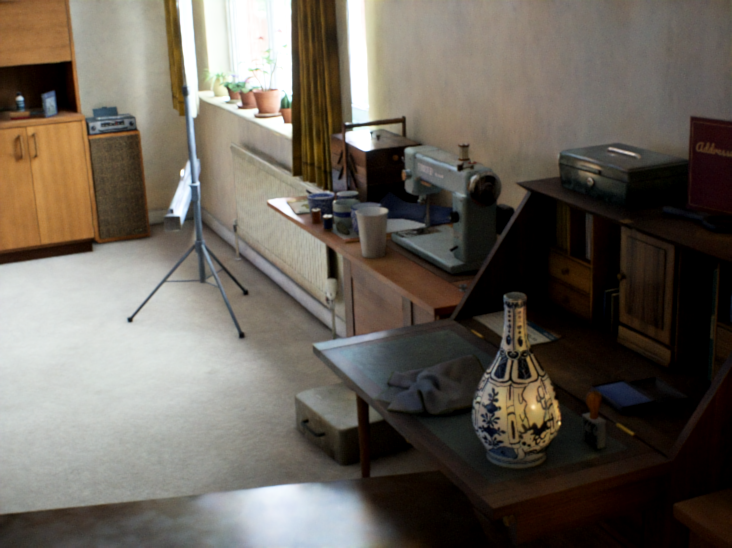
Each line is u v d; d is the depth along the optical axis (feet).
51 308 16.734
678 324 7.035
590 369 7.210
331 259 15.023
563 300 8.182
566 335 7.816
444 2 10.859
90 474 11.490
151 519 7.639
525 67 9.645
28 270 18.719
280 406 12.947
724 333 6.616
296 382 13.614
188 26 18.303
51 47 18.656
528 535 5.851
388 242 10.238
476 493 5.727
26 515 7.757
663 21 7.825
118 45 20.276
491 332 7.936
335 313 15.184
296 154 13.723
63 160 18.892
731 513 5.563
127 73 20.468
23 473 11.569
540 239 8.340
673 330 7.065
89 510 7.793
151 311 16.410
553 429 5.891
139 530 7.503
